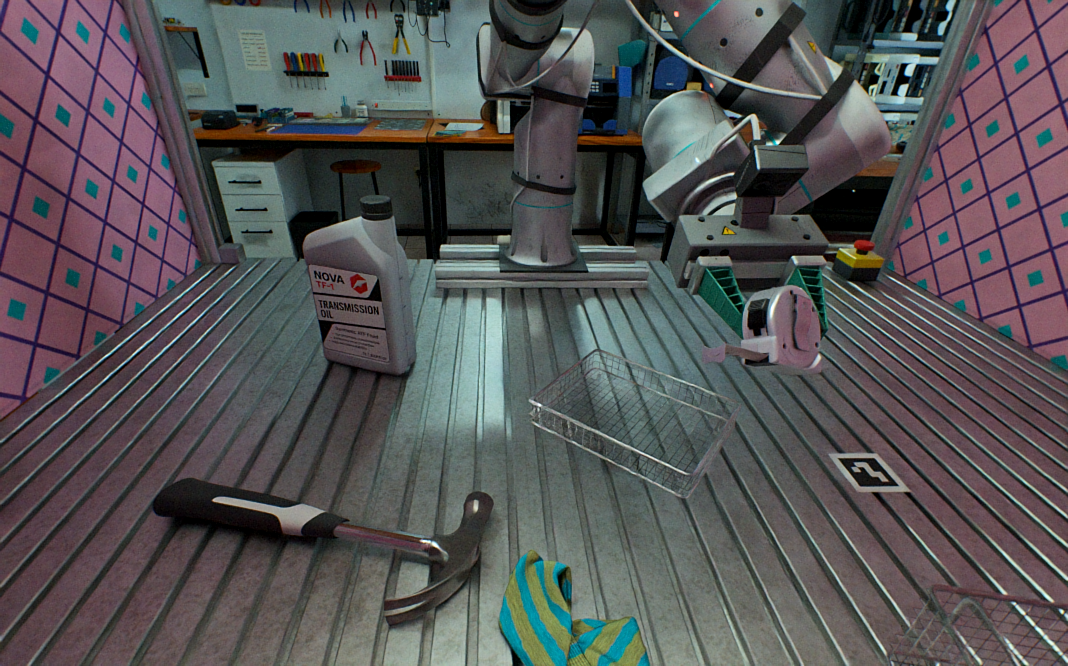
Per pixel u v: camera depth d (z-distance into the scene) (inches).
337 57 123.64
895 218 47.08
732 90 22.10
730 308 16.44
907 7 121.02
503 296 42.45
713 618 18.48
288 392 29.47
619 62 124.40
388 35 122.47
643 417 28.38
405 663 16.83
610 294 42.30
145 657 16.74
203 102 126.14
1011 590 19.82
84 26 32.26
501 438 26.52
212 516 20.72
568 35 35.39
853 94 20.97
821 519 22.55
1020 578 20.64
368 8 119.41
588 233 150.21
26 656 16.66
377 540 19.92
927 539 21.79
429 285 43.90
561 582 18.82
